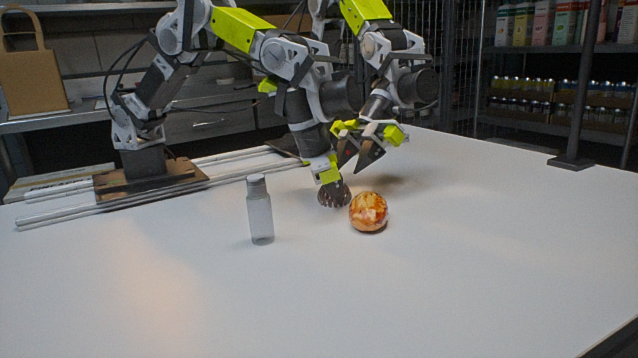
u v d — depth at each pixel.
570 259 0.492
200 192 0.810
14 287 0.523
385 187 0.763
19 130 1.512
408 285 0.466
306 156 0.657
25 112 1.638
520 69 2.658
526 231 0.565
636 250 0.500
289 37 0.590
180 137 1.826
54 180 1.447
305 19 2.158
